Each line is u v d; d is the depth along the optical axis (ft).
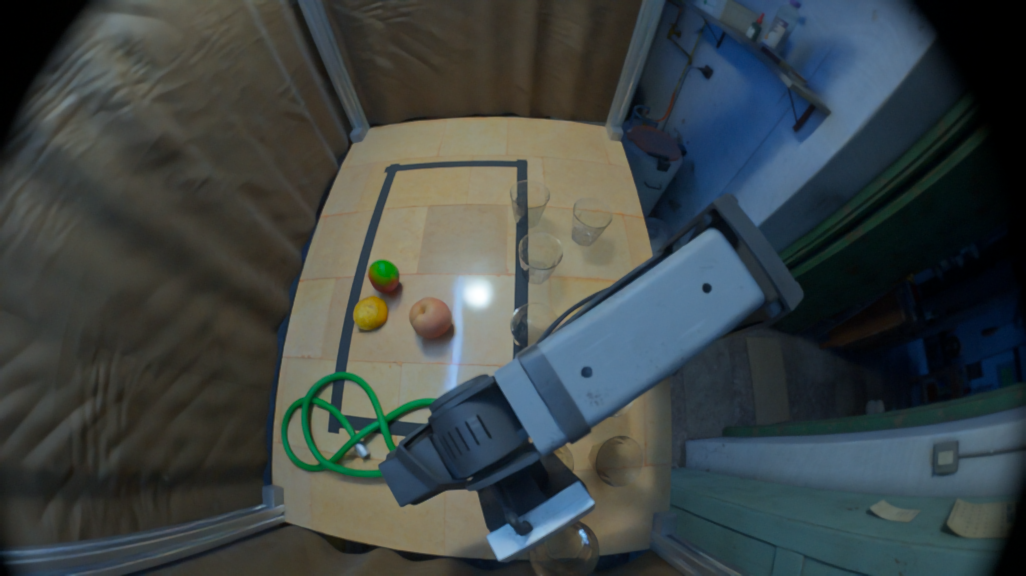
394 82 1.989
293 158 1.679
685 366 4.872
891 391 4.539
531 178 2.195
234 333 1.385
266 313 1.703
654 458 1.667
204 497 1.040
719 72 2.492
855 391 4.617
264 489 1.488
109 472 0.453
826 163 1.435
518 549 0.639
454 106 2.318
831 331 4.523
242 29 0.639
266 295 1.642
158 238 0.730
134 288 0.644
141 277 0.685
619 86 1.883
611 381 0.514
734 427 4.287
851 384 4.673
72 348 0.333
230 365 1.361
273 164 1.471
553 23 1.439
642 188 4.374
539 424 0.525
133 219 0.555
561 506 0.688
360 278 1.974
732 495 2.299
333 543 3.120
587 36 1.488
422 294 1.937
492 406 0.575
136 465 0.616
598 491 1.626
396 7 1.233
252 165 1.264
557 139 2.339
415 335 1.867
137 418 0.676
